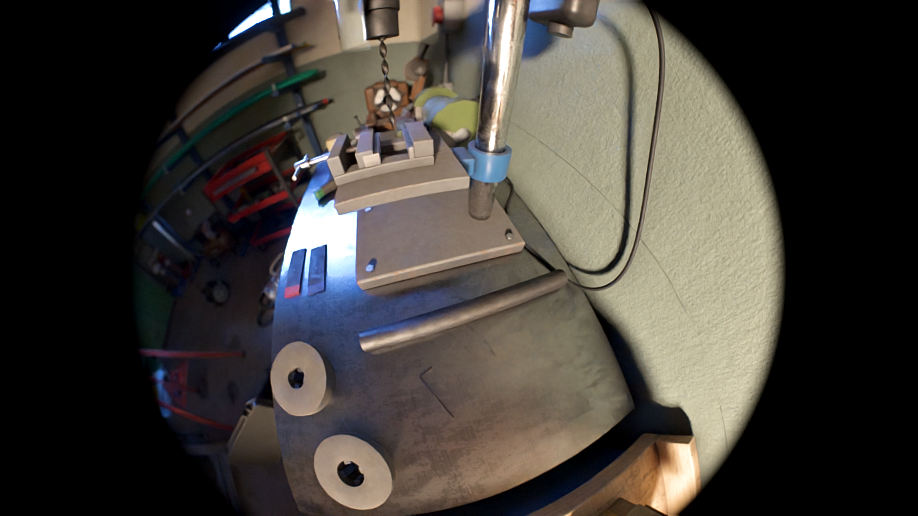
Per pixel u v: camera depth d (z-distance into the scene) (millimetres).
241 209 1003
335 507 129
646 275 210
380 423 218
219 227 1163
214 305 1053
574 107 233
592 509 109
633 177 192
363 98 1106
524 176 452
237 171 740
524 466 188
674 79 70
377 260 327
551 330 301
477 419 229
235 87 489
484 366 270
